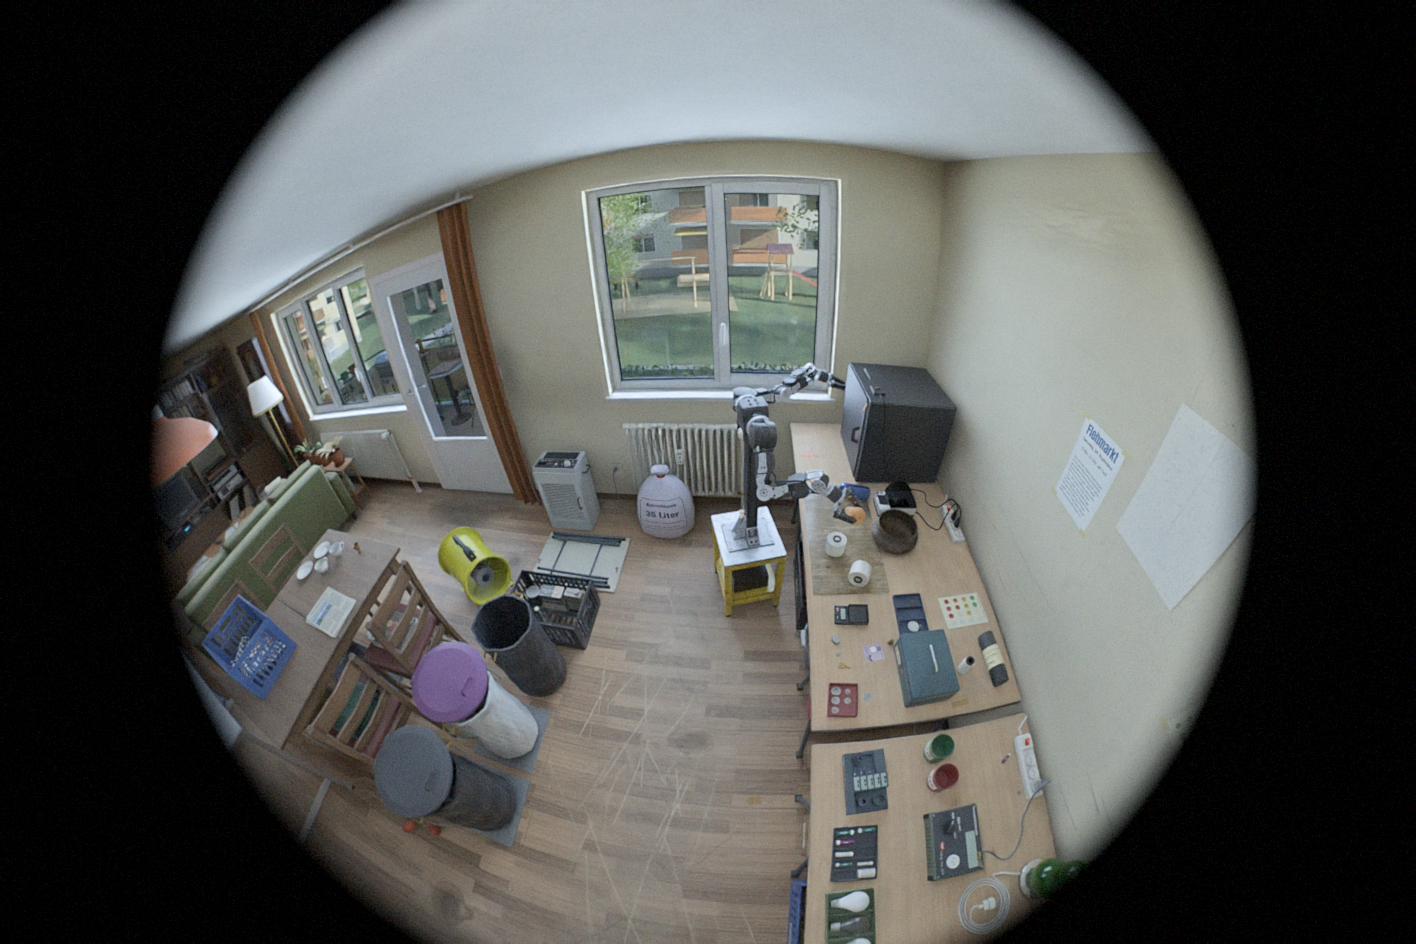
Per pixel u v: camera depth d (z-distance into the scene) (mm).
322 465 2849
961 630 1232
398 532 2858
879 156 1539
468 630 2138
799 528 2414
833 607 1409
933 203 1630
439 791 847
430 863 947
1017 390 1241
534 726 1592
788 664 1961
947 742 875
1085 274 748
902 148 1360
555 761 1524
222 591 1387
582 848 1165
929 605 1350
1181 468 472
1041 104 425
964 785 771
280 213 607
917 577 1467
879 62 485
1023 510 1201
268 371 2568
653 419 2677
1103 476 765
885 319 2090
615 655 2055
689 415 2630
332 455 2747
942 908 486
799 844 1168
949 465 1900
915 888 557
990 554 1422
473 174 1358
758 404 1656
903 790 814
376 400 2918
